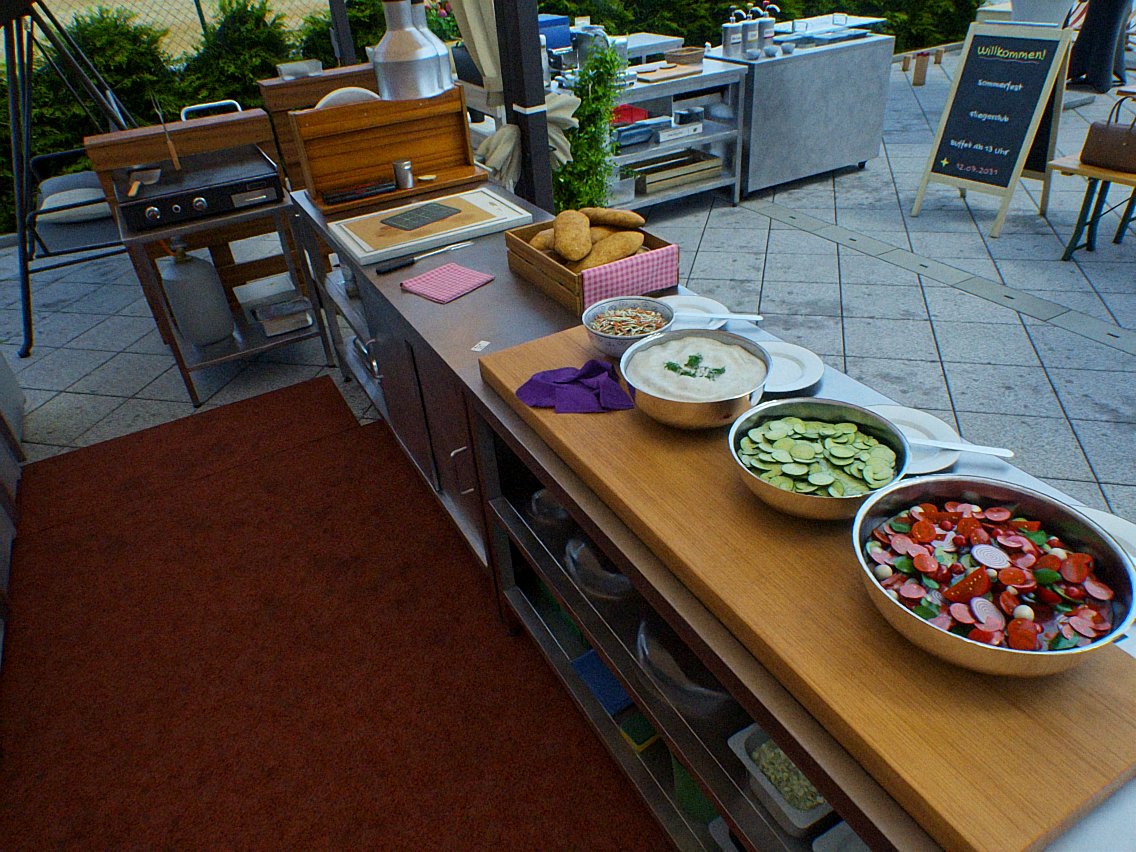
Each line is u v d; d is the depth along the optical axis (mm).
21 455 3128
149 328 4311
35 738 2109
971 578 967
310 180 2942
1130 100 6832
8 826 1902
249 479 3038
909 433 1486
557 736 1999
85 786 1978
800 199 5304
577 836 1780
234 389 3660
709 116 5342
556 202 3715
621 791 1863
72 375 3901
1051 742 895
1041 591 955
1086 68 7161
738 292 4145
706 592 1150
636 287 2058
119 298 4708
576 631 2007
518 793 1877
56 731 2123
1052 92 4292
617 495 1327
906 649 1018
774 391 1618
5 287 5004
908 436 1478
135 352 4072
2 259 5468
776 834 1239
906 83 8041
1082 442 2861
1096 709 926
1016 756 884
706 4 8051
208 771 1988
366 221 2704
